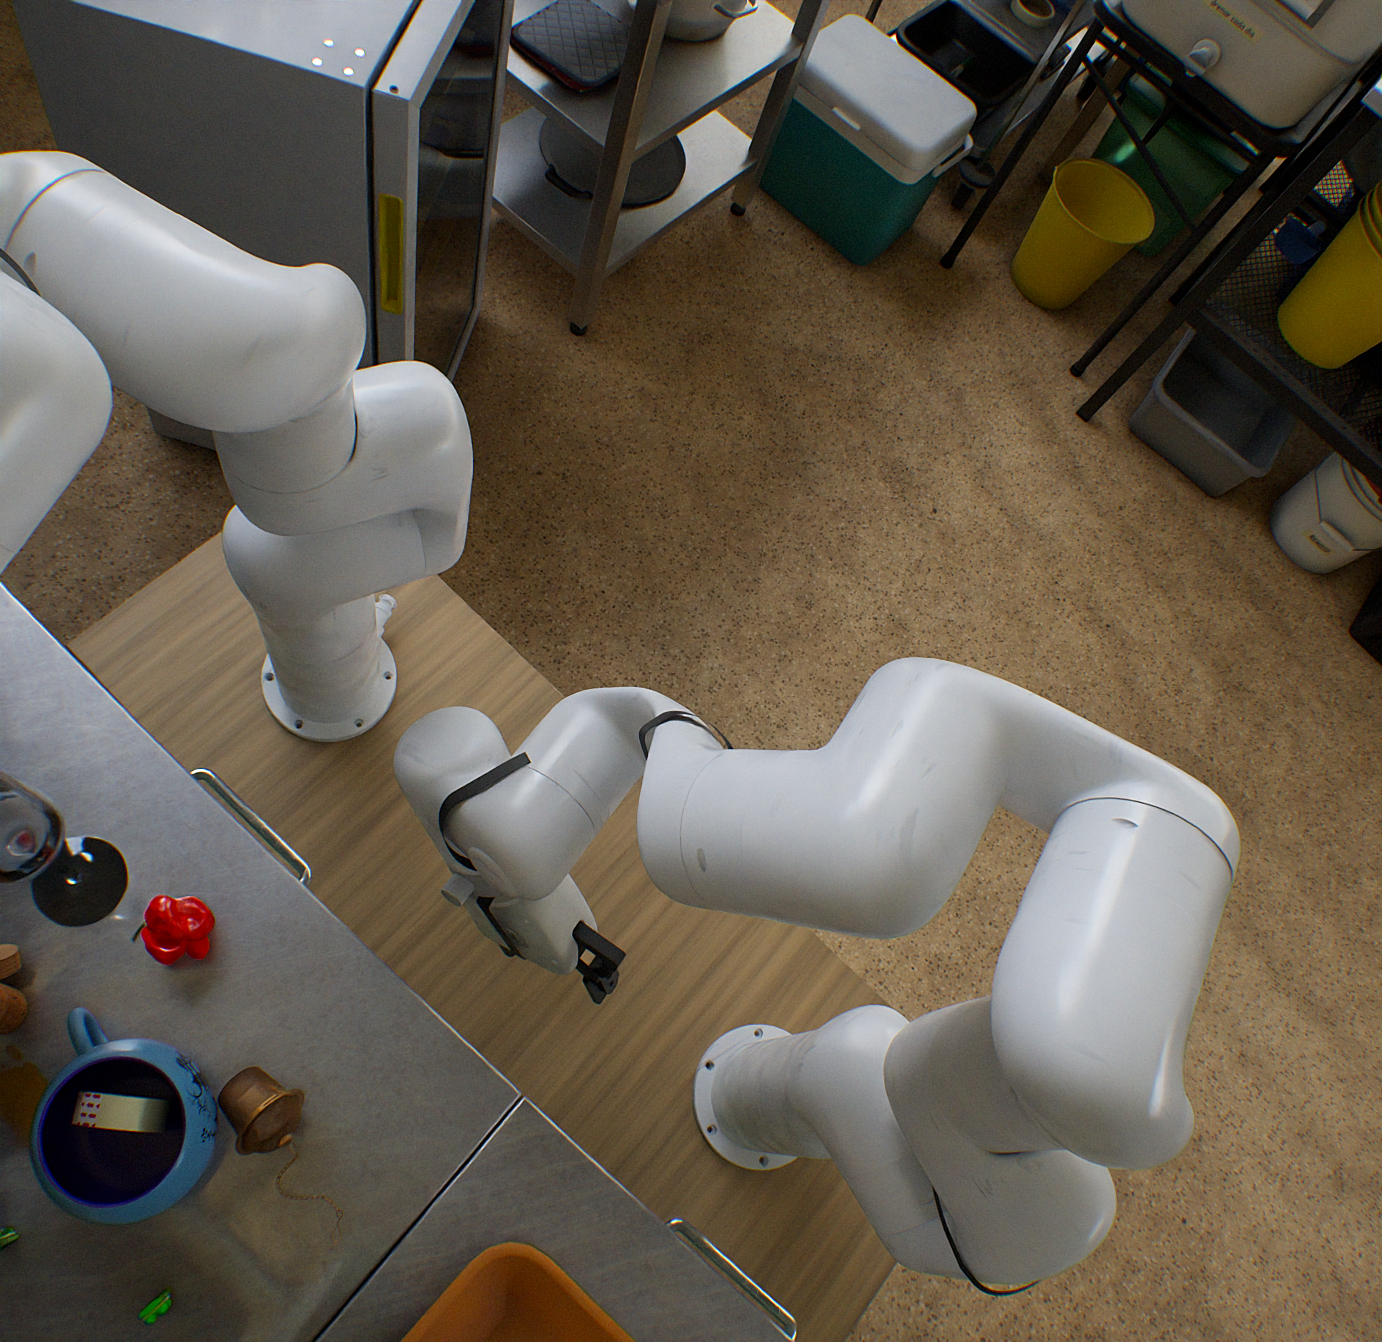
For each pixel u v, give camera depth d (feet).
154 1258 2.065
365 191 3.924
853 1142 2.187
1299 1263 5.621
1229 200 6.194
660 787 1.764
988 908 5.983
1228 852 1.516
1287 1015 6.194
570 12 5.741
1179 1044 1.364
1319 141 6.873
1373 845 6.840
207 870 2.376
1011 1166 1.835
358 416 2.075
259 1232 2.131
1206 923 1.451
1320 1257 5.663
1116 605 7.053
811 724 6.151
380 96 3.518
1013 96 8.063
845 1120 2.192
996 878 6.066
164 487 5.734
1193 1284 5.439
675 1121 3.027
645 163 6.764
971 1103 1.775
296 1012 2.311
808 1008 3.247
